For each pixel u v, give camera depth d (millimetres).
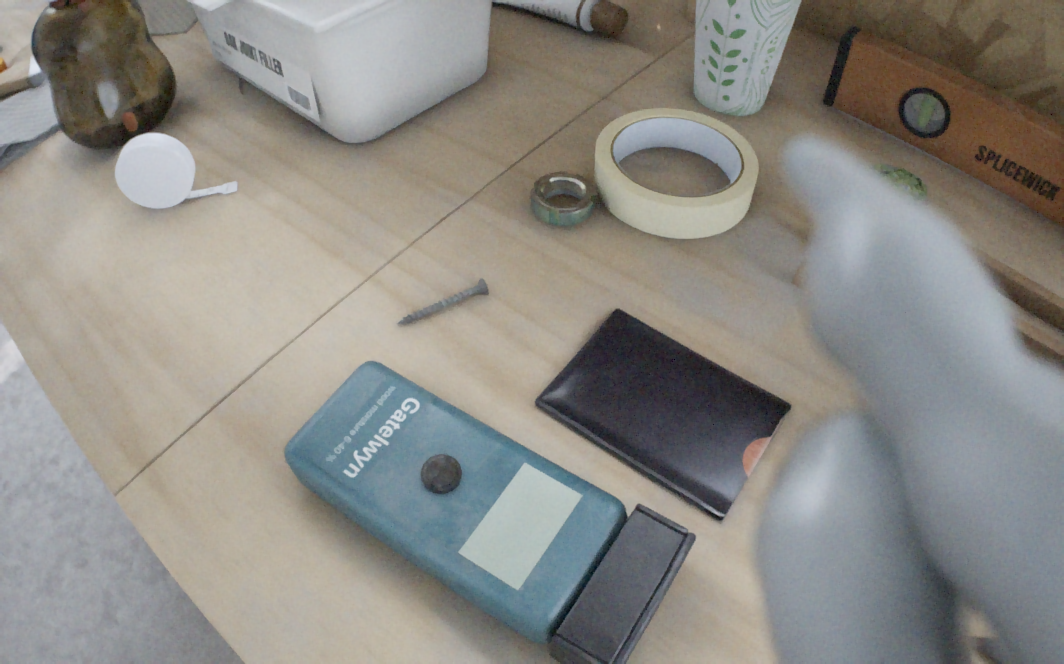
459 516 244
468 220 389
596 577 228
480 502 248
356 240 381
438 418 271
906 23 484
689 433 292
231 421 306
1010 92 457
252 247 381
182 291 360
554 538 238
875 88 428
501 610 226
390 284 359
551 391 309
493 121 452
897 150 432
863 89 435
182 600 1041
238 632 242
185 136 461
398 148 436
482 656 238
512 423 303
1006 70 448
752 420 294
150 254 381
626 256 368
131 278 369
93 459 291
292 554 264
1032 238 376
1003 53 442
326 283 361
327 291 357
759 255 366
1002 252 367
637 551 234
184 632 1005
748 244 372
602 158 384
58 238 396
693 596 250
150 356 331
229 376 322
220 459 293
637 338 326
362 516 249
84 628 996
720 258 366
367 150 436
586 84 481
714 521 270
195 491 282
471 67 466
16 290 367
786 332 332
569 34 533
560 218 375
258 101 485
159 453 295
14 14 686
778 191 402
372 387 281
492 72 495
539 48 518
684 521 271
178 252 381
